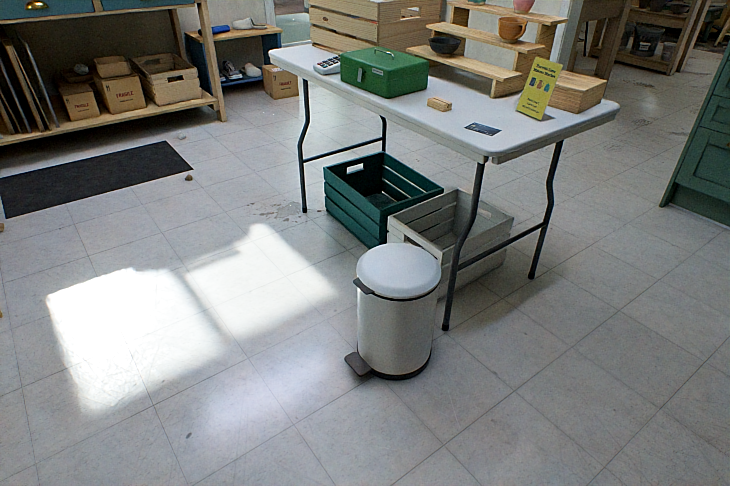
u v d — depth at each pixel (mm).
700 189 2220
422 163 2771
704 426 1373
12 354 1554
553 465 1270
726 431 1361
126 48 3357
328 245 2083
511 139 1212
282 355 1568
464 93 1512
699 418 1395
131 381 1473
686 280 1920
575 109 1367
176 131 3110
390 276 1314
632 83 4140
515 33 1457
